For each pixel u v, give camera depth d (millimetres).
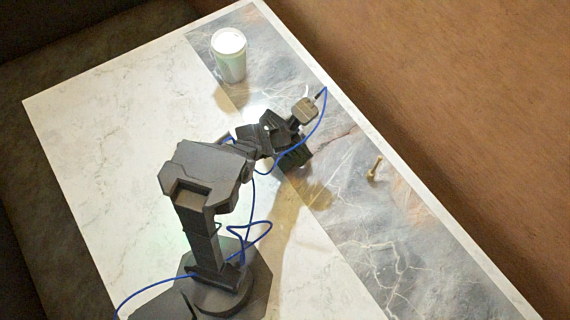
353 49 1026
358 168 973
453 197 981
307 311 832
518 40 618
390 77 951
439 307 834
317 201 935
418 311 831
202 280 734
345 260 878
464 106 789
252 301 831
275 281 858
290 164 977
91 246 890
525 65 629
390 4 822
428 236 900
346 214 922
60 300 1526
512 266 921
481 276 862
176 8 2186
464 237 901
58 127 1023
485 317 826
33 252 1605
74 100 1059
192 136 1012
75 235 1636
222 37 987
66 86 1078
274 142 837
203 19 1185
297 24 1223
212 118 1036
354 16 950
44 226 1652
